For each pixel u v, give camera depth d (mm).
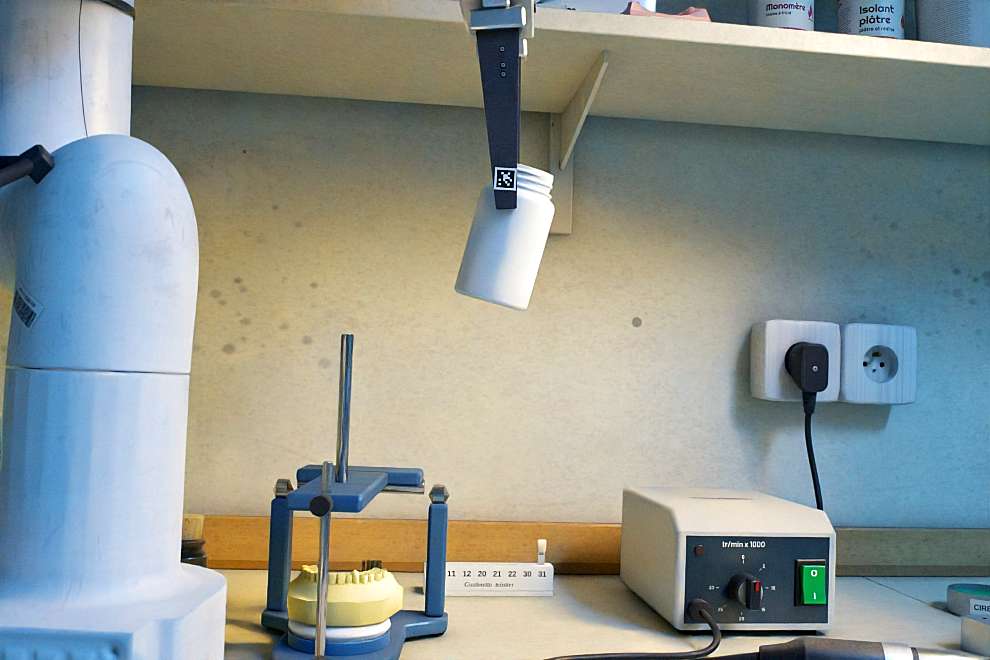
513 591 828
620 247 969
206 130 925
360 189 940
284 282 927
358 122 944
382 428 931
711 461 969
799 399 942
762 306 984
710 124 987
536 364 952
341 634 582
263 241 926
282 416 920
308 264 930
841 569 964
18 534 396
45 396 396
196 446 909
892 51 762
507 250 567
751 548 715
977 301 1013
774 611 715
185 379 437
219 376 915
